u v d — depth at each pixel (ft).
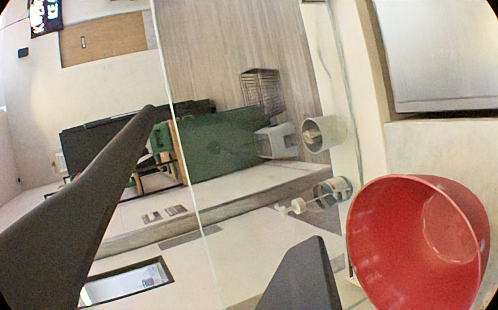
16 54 15.878
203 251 4.814
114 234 5.645
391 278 1.765
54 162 11.074
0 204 11.984
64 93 17.652
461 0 1.213
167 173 10.783
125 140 0.171
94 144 11.402
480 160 1.362
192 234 5.632
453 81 1.457
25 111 16.562
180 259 4.660
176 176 9.105
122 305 3.500
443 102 1.642
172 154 9.029
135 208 7.363
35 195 13.450
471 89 1.361
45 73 16.983
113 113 19.092
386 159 2.033
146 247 5.381
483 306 1.286
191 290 3.690
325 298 0.251
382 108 1.997
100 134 11.484
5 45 15.349
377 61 1.967
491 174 1.304
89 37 18.251
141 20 19.629
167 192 8.464
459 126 1.450
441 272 1.635
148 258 4.883
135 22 19.470
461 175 1.499
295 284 0.282
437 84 1.563
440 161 1.621
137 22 19.527
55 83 17.340
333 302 0.247
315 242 0.298
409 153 1.827
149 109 0.205
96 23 18.355
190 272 4.181
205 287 3.712
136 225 5.984
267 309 0.286
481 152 1.347
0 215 9.794
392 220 1.831
